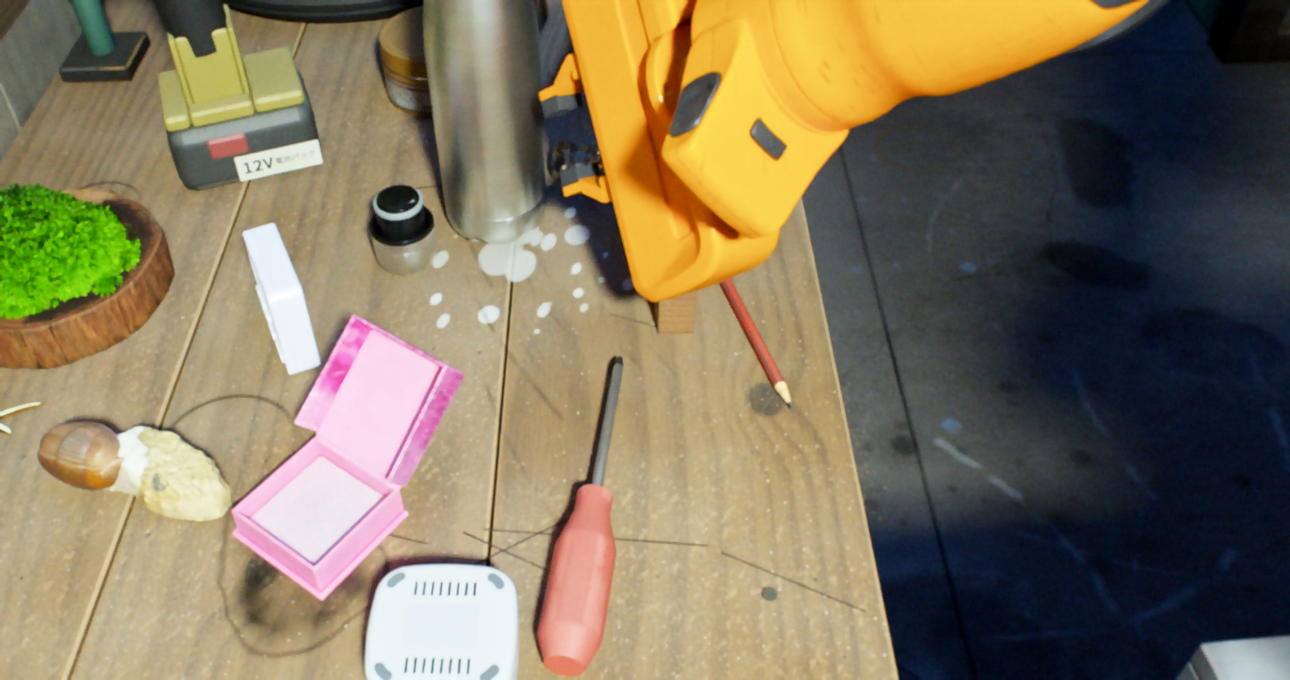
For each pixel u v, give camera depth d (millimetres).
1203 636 1426
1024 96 2282
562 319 698
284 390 671
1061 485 1604
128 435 611
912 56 437
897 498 1608
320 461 620
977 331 1828
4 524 614
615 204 603
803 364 657
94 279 688
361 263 749
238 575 580
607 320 694
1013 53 422
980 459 1646
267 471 628
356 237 769
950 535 1558
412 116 868
